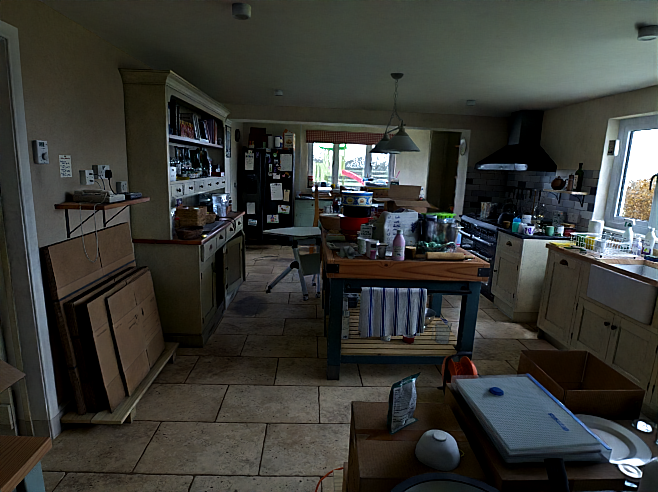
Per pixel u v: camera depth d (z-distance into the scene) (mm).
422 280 2677
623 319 2601
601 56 2407
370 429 1163
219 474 1895
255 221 7207
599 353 2811
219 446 2087
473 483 826
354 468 1121
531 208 4795
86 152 2338
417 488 821
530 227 3850
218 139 4659
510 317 4134
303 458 2028
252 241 7393
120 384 2288
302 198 7249
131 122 2810
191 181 3475
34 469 971
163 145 2853
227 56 2819
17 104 1739
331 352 2748
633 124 3393
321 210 6179
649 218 3223
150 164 2876
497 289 4343
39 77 1896
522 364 1725
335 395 2611
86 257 2278
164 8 1950
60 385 2142
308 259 4425
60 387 2142
